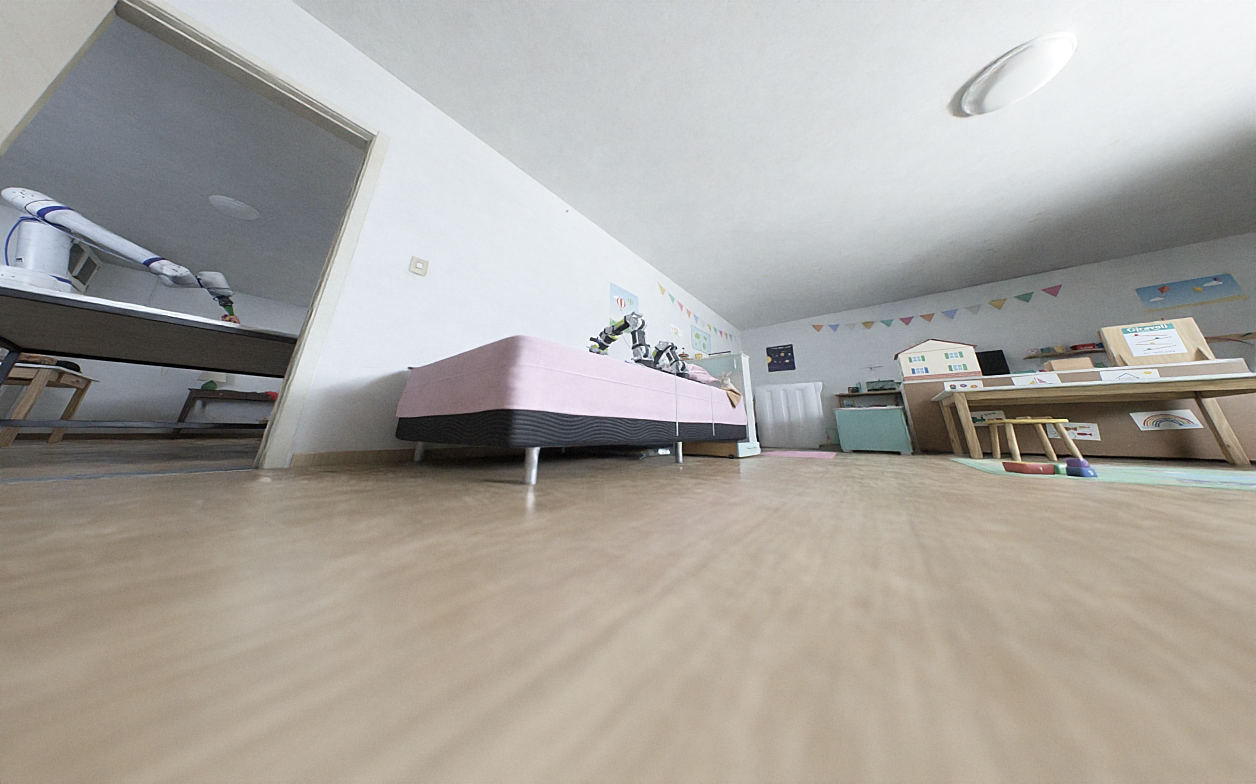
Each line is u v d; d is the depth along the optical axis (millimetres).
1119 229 2830
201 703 163
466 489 753
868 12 1391
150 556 346
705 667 191
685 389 1551
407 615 241
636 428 1196
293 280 3977
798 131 1943
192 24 1125
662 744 144
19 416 2067
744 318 5134
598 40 1501
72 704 161
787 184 2358
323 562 335
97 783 126
